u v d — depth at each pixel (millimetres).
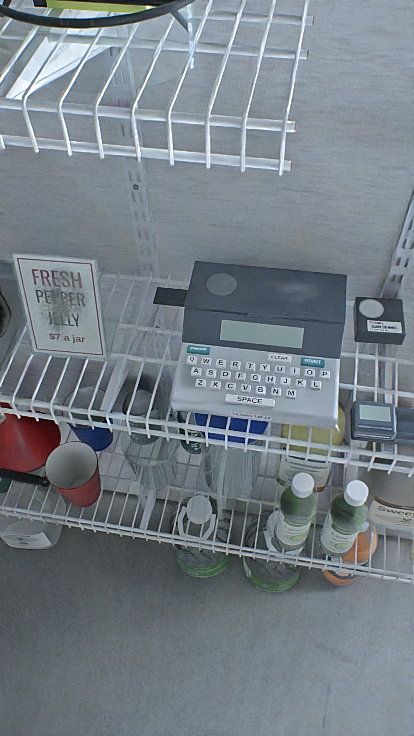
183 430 1104
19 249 924
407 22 565
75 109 403
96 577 1521
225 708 1347
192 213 803
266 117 670
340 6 564
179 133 707
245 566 1455
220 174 744
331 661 1397
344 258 820
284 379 734
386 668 1386
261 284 782
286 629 1439
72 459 1104
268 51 440
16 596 1498
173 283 882
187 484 1546
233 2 578
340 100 639
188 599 1485
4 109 723
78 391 1133
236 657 1407
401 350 957
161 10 371
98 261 914
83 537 1582
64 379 1222
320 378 736
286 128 386
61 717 1344
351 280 851
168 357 1068
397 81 612
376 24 571
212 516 1319
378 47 588
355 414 710
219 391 730
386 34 577
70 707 1355
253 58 619
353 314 827
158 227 835
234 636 1433
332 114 653
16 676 1394
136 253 885
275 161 410
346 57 601
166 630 1444
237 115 674
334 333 748
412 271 817
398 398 1066
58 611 1475
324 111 652
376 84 618
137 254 886
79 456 1101
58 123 725
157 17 373
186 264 885
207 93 659
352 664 1392
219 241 836
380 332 783
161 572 1524
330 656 1403
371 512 1046
